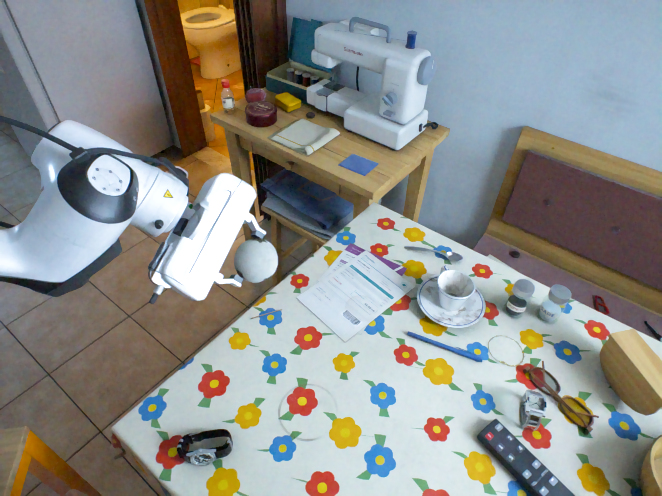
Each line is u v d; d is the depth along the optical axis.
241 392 0.784
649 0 0.975
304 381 0.801
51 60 1.925
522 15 1.145
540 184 1.309
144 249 2.076
